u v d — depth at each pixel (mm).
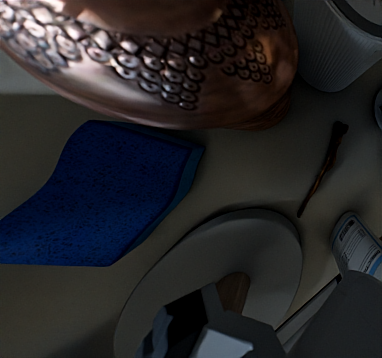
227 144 144
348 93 212
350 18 81
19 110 95
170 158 107
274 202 160
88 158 90
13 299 91
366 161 220
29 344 92
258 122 93
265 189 157
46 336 95
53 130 100
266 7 51
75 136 89
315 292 175
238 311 106
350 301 59
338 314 52
